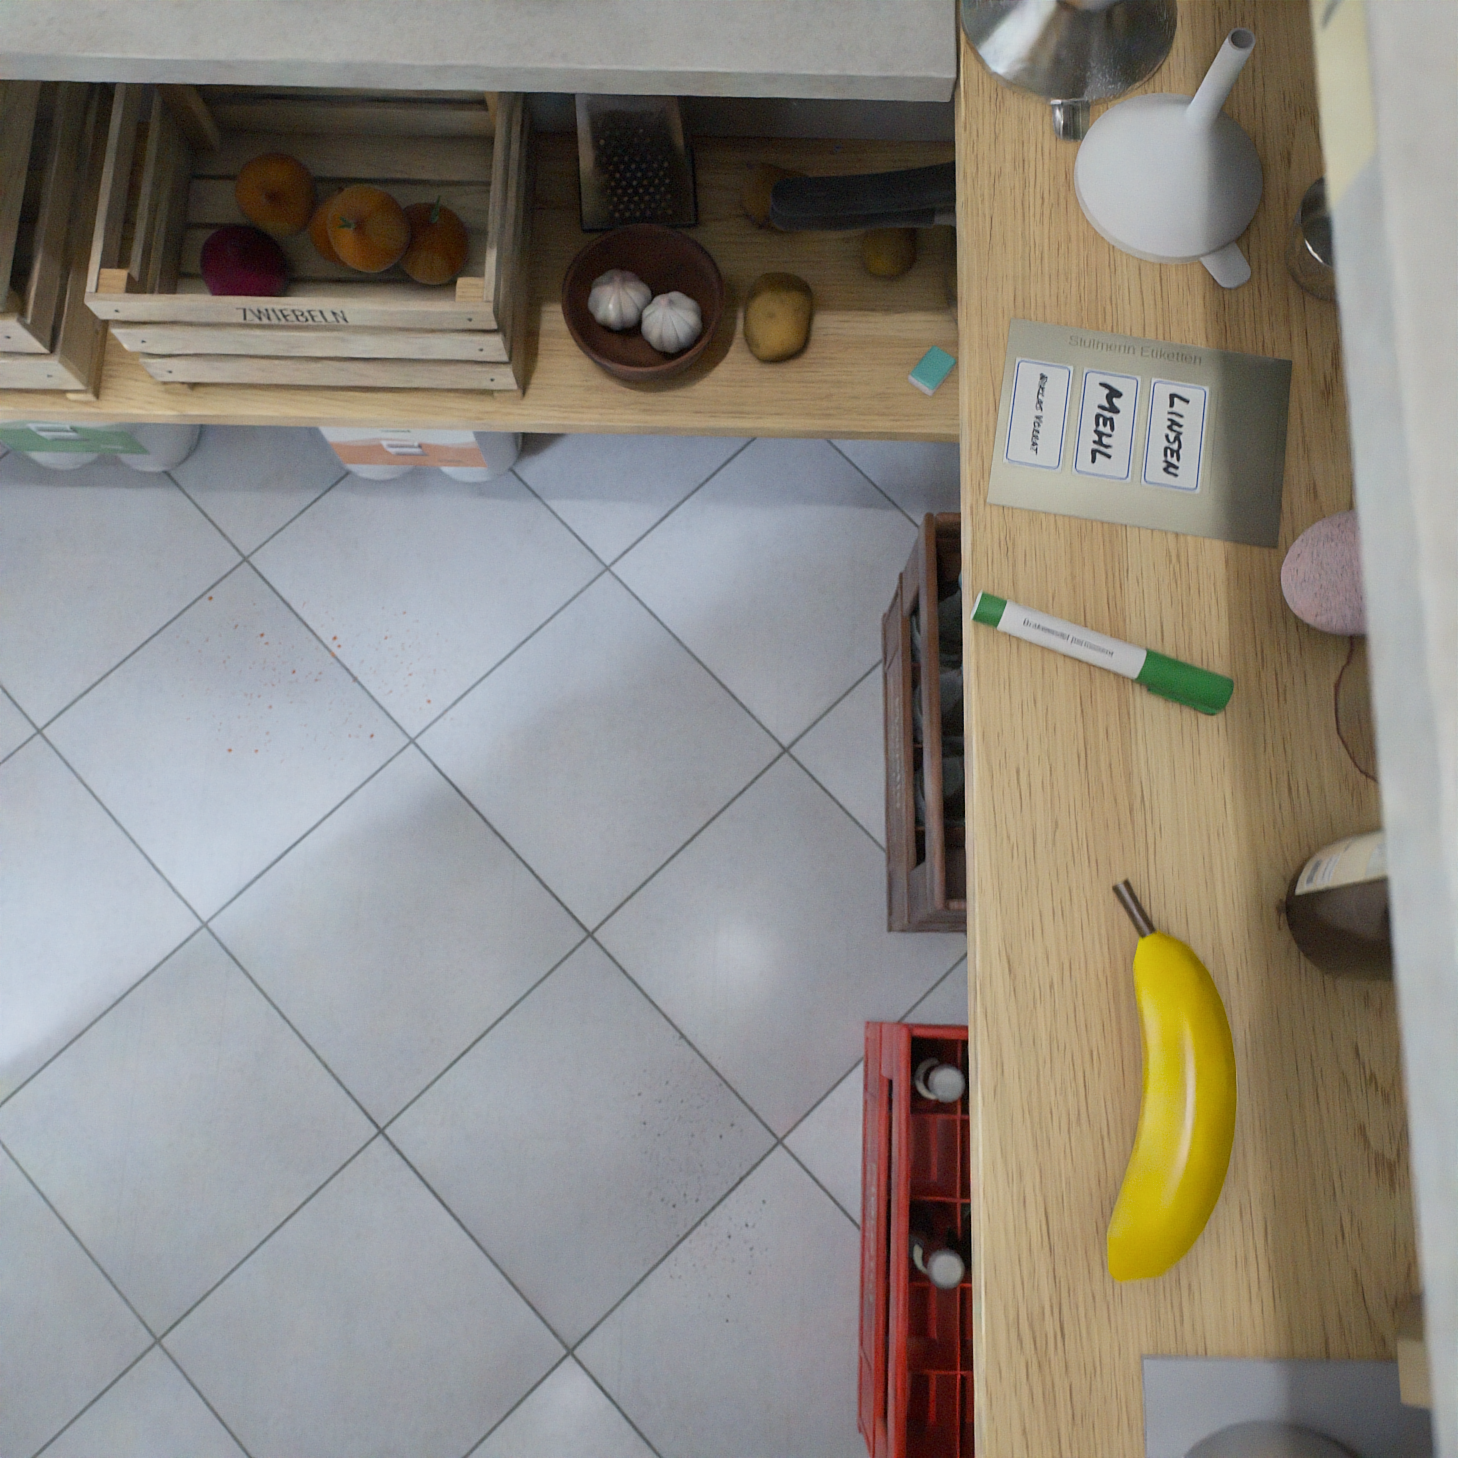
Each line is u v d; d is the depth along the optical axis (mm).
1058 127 689
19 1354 1297
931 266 1164
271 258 1091
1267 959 597
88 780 1425
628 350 1135
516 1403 1290
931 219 1038
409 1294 1311
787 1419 1286
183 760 1430
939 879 1074
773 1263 1318
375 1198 1330
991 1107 582
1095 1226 571
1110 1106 582
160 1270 1315
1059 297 670
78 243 1093
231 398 1134
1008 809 612
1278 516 643
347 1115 1348
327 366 1080
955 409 1133
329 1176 1335
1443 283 228
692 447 1512
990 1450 552
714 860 1407
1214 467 648
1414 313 227
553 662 1455
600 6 708
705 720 1441
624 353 1133
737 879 1403
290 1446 1280
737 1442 1282
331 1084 1355
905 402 1135
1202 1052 548
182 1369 1296
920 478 1505
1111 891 603
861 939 1389
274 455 1509
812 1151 1342
